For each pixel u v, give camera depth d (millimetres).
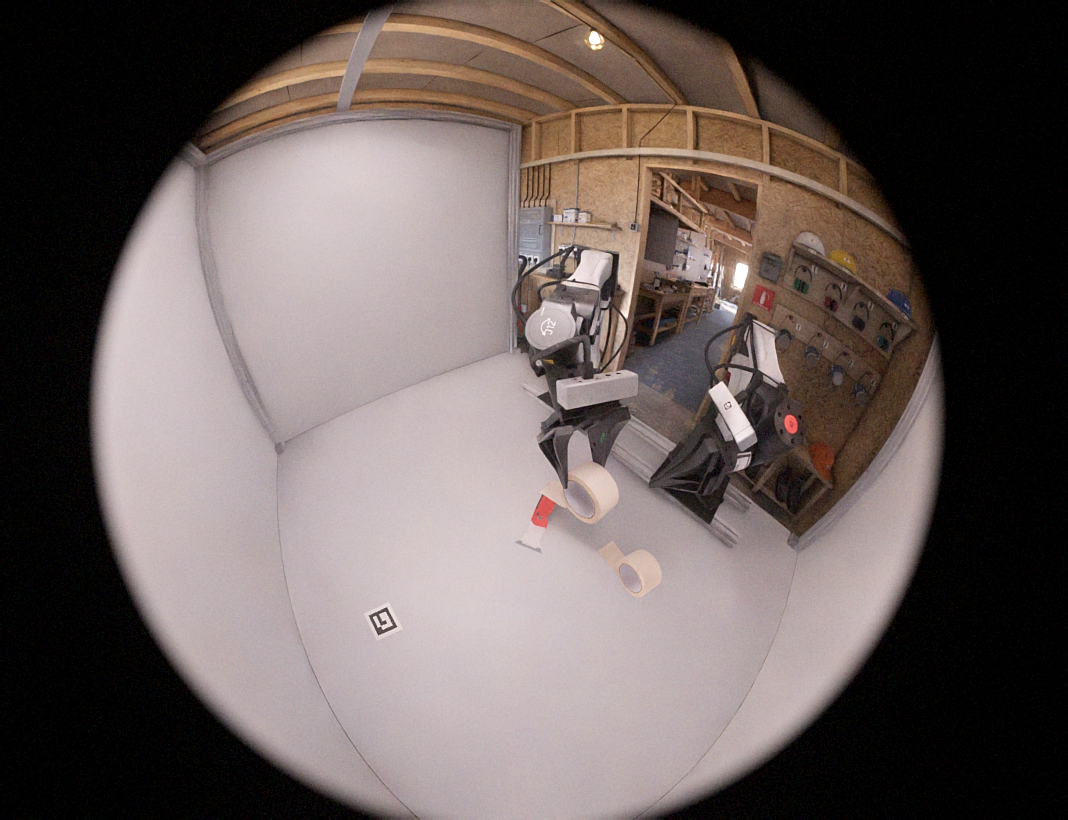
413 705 209
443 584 408
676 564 421
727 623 286
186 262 152
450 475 617
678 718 157
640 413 2038
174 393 161
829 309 677
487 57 542
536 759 138
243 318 407
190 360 217
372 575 399
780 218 704
